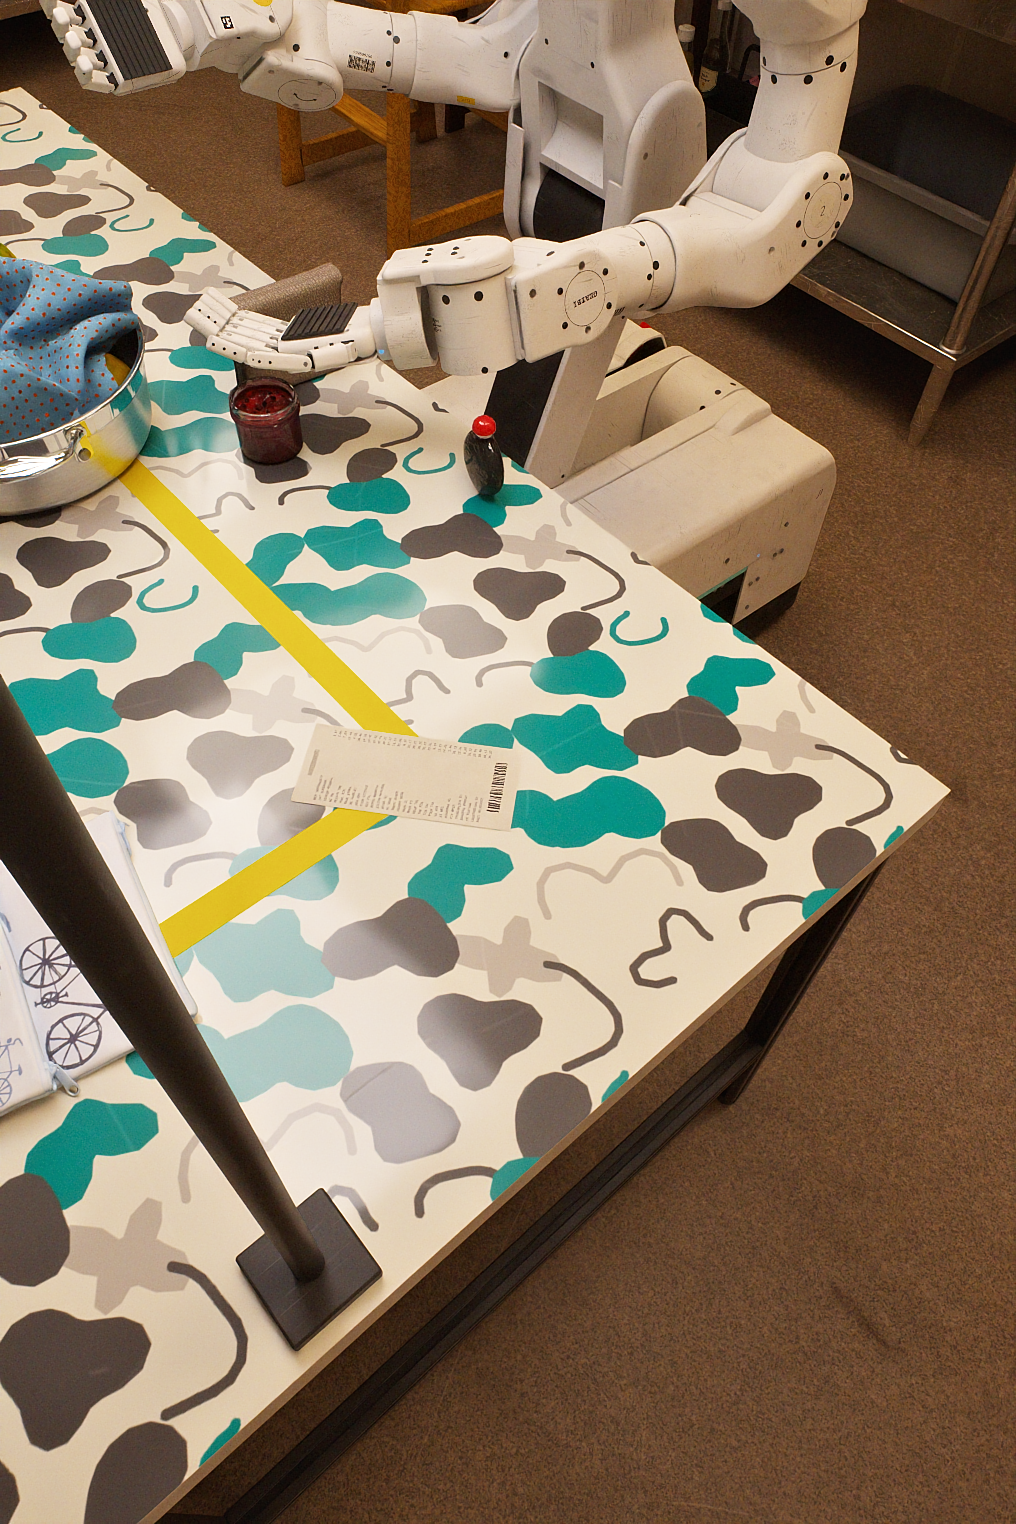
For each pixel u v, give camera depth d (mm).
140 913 718
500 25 1190
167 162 2837
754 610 1738
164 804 786
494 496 999
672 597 924
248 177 2798
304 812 784
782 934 732
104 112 3001
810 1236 1276
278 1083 664
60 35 1000
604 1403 1171
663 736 833
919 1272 1255
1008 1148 1343
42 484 938
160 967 284
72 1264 601
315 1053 676
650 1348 1203
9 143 1393
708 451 1559
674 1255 1261
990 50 2281
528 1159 640
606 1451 1145
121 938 256
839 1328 1219
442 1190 628
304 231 2642
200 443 1037
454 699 851
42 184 1331
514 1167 637
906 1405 1176
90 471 959
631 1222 1281
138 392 976
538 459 1446
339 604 911
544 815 787
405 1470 1131
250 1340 580
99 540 953
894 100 2247
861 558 1980
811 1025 1434
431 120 2905
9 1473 544
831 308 2480
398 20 1188
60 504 967
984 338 2026
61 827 217
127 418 967
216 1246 608
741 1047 1197
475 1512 1111
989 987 1472
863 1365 1197
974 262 1881
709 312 2461
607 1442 1149
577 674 869
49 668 862
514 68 1208
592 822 784
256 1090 661
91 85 1029
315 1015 691
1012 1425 1167
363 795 793
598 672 871
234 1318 587
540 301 900
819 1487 1130
